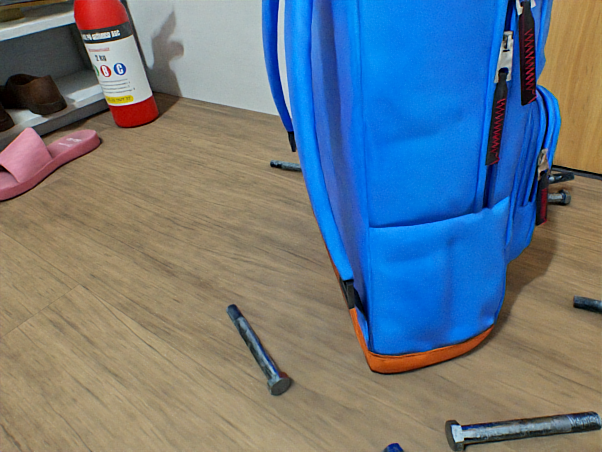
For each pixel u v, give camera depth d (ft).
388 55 0.847
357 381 1.382
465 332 1.312
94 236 2.203
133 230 2.213
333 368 1.430
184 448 1.261
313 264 1.862
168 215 2.296
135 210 2.371
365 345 1.383
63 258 2.076
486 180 1.057
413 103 0.894
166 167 2.764
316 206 1.036
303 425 1.281
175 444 1.273
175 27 3.462
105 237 2.186
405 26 0.816
